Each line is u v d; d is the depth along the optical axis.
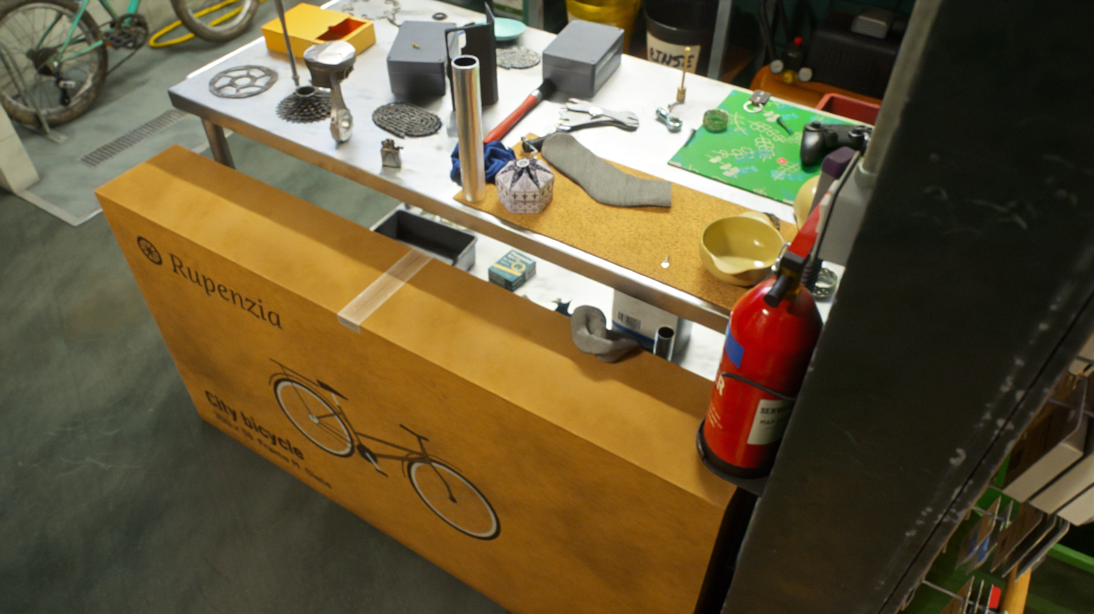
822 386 0.786
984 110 0.552
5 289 2.476
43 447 2.050
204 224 1.525
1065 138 0.535
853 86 2.642
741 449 1.052
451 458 1.444
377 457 1.627
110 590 1.773
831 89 2.704
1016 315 0.630
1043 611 1.315
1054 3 0.493
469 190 1.354
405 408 1.424
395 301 1.373
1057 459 0.781
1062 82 0.516
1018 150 0.556
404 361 1.322
